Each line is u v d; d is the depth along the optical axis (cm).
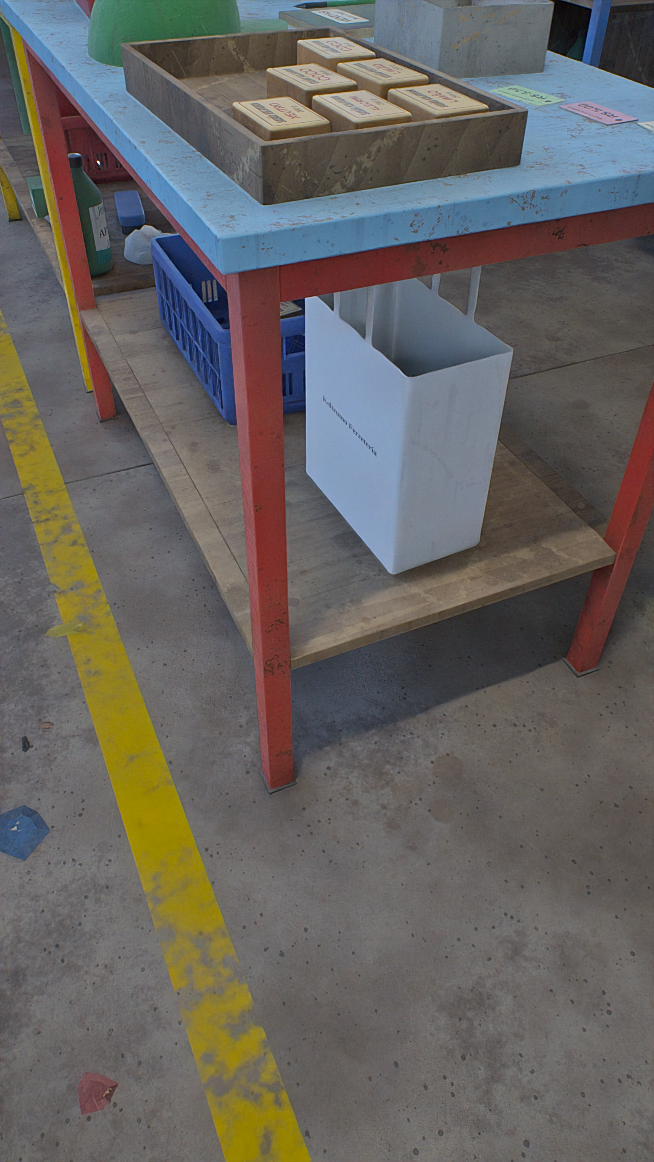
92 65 99.2
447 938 102.1
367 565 112.8
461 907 105.0
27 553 152.4
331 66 84.8
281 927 102.8
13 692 129.0
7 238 258.9
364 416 103.9
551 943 101.9
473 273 98.5
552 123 84.2
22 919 103.1
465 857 110.0
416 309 112.2
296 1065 91.7
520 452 132.7
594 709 128.2
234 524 118.7
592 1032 94.6
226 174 71.1
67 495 165.0
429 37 95.6
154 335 159.5
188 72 91.6
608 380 200.8
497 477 127.8
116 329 161.1
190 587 146.5
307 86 75.5
